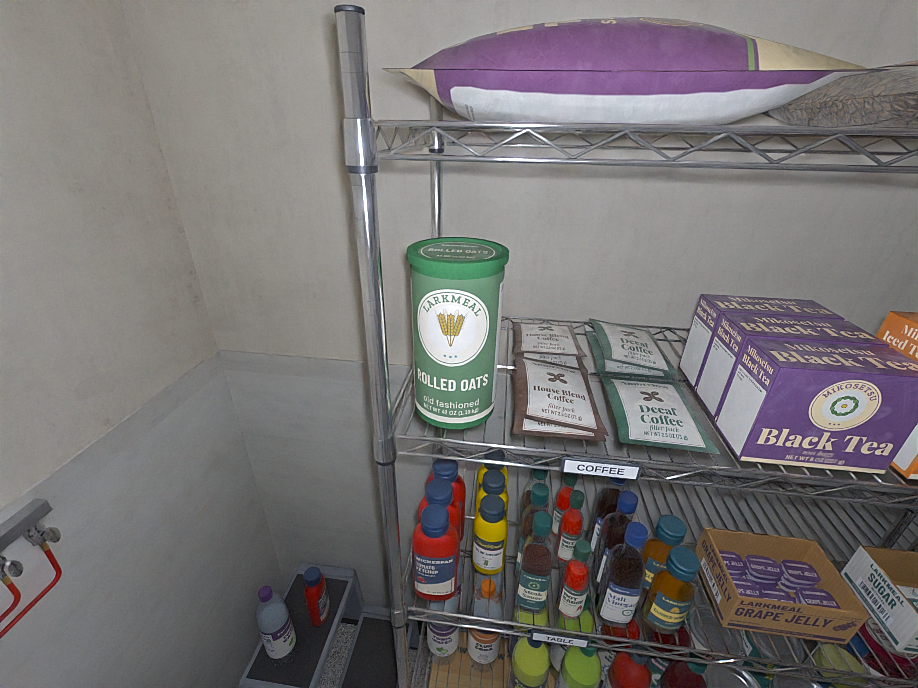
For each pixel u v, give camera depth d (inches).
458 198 34.02
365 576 59.54
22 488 26.81
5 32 24.15
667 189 31.68
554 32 15.06
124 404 33.71
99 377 31.42
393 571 27.19
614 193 32.30
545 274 35.95
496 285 19.82
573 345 28.41
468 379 21.33
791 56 14.08
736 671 34.78
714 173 30.78
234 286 40.60
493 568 31.36
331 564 59.31
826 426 19.45
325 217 36.23
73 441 29.84
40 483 27.61
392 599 28.72
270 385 45.71
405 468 48.74
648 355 27.90
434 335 20.36
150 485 36.90
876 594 29.33
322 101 32.07
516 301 37.43
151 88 33.29
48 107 26.65
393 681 52.13
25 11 25.03
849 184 29.97
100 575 32.74
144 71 32.78
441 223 33.65
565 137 31.00
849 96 17.30
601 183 32.10
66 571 30.04
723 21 26.81
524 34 15.18
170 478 39.15
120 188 31.96
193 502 42.44
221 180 35.95
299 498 53.69
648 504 46.31
